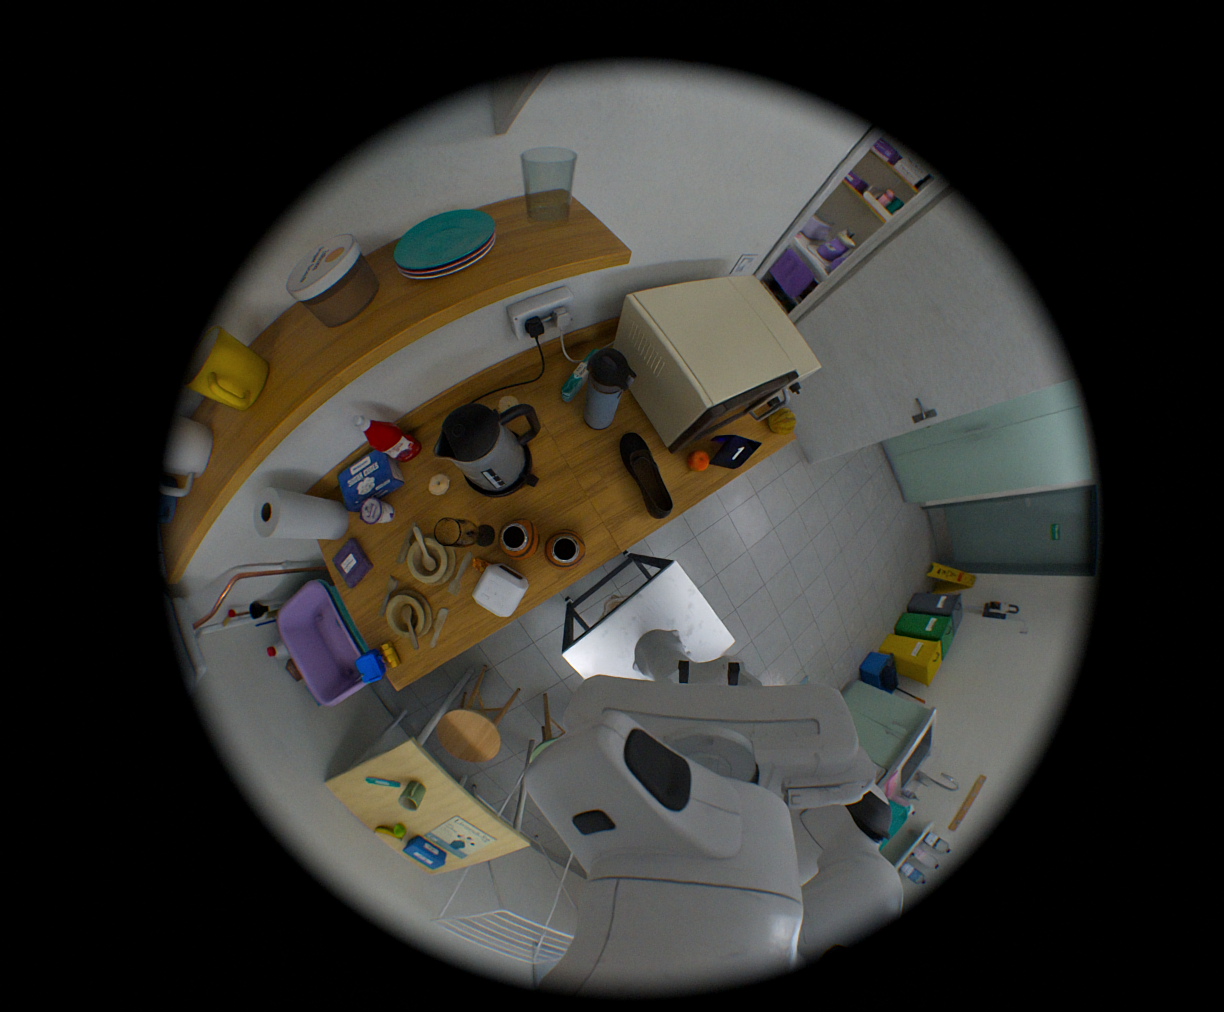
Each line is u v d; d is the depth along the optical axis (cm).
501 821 70.6
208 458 12.0
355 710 94.2
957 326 61.9
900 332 90.0
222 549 29.8
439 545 57.3
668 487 74.5
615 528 70.6
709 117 16.5
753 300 55.5
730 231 48.5
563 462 68.7
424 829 60.9
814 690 15.6
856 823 18.1
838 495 206.2
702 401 49.8
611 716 8.8
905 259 63.9
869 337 107.2
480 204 22.3
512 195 23.3
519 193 23.5
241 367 11.0
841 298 107.2
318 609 77.8
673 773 7.8
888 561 221.7
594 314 63.1
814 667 191.2
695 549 172.0
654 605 82.2
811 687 16.0
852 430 149.6
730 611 175.3
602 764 7.3
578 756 7.7
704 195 35.2
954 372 75.0
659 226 41.3
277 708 52.6
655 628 81.8
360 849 42.1
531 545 59.1
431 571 58.2
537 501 66.7
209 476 12.4
